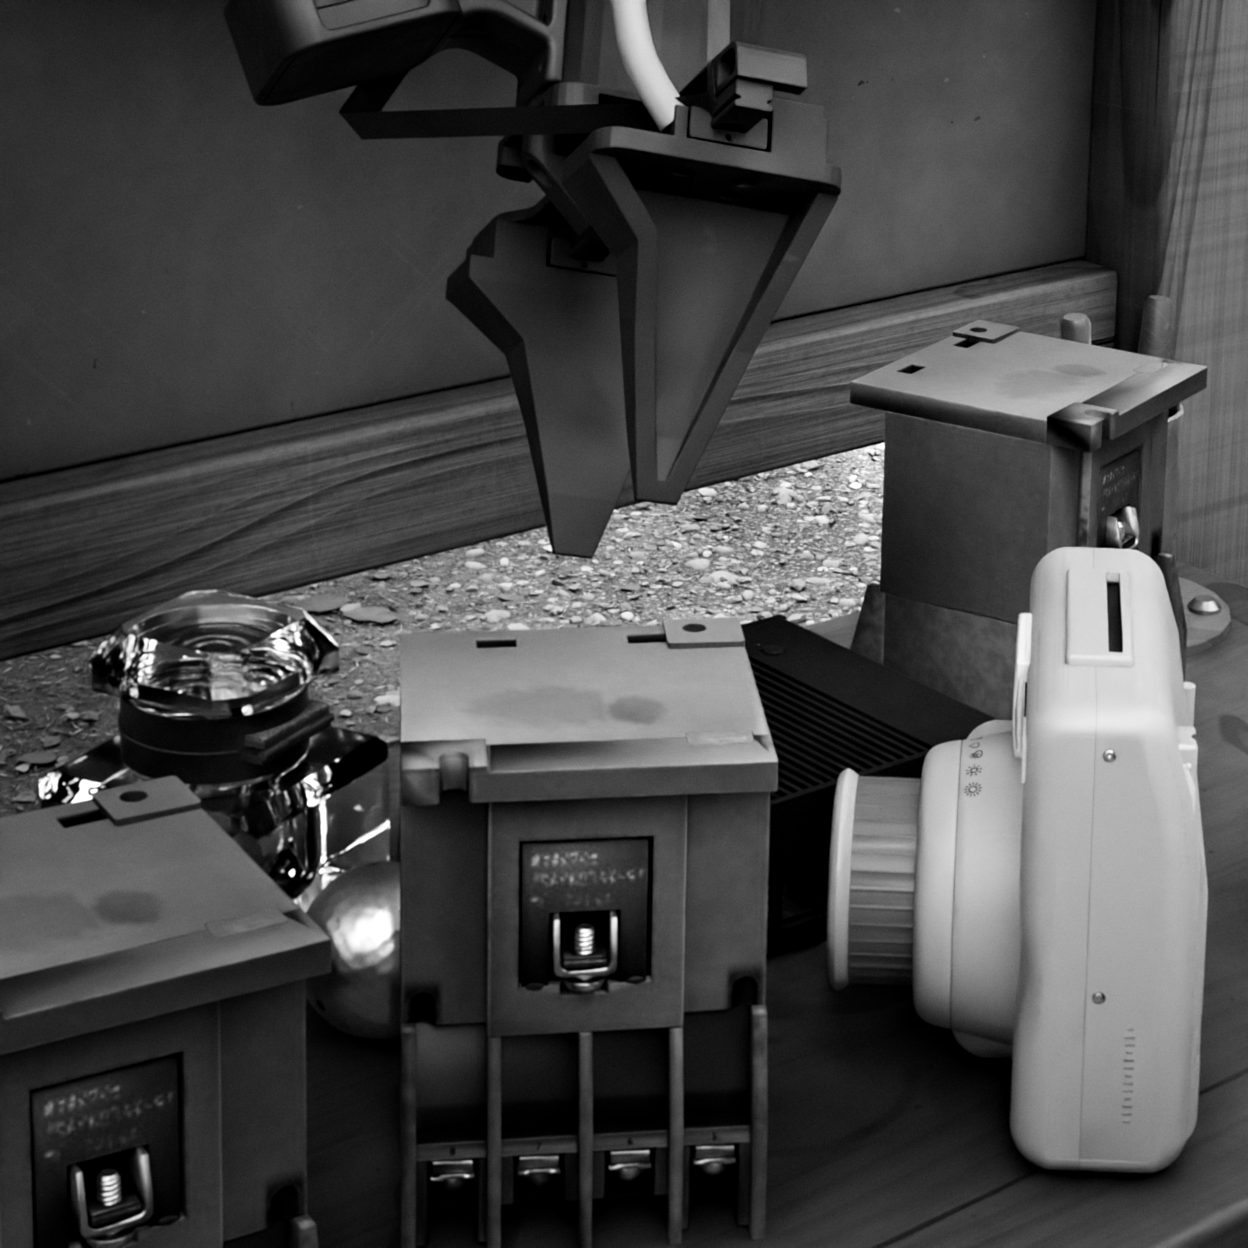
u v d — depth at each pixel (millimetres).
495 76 977
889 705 897
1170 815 718
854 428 1084
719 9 760
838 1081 780
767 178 741
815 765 856
